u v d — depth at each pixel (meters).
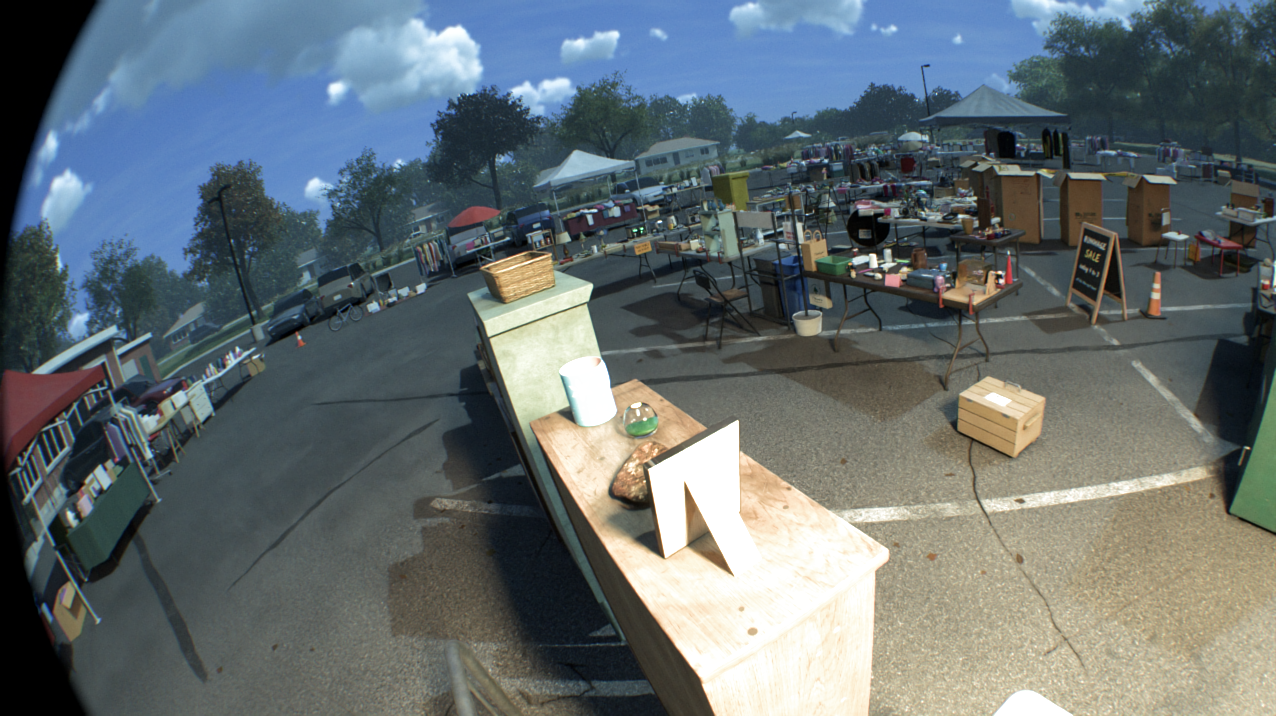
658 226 8.567
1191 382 2.854
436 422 4.772
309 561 2.807
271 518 3.393
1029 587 1.892
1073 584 1.813
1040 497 2.382
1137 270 5.270
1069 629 1.616
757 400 4.051
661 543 0.648
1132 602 1.590
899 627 1.916
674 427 1.000
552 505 1.892
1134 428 2.632
